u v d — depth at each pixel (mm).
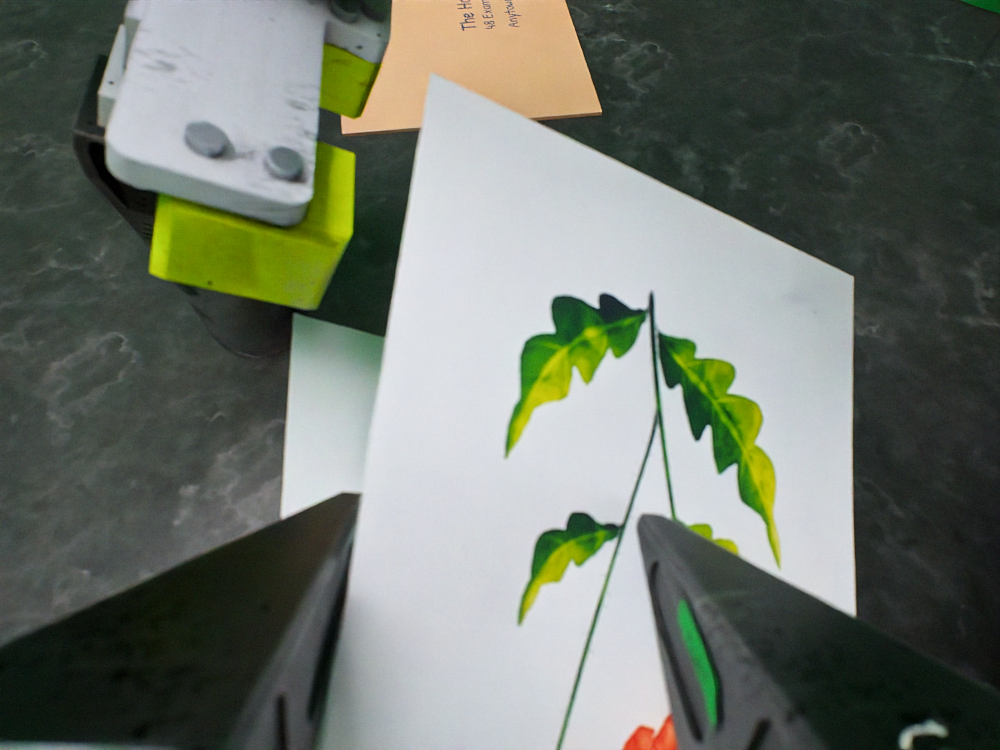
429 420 87
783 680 59
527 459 95
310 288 115
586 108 329
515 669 88
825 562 127
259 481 233
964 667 212
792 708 55
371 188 301
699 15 372
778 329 129
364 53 131
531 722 88
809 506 127
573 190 106
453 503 87
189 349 258
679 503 109
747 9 376
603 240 108
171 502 228
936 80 352
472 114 97
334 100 139
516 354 96
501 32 356
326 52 130
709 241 122
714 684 67
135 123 91
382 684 79
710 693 68
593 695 94
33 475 231
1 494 228
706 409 116
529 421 96
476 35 354
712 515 113
